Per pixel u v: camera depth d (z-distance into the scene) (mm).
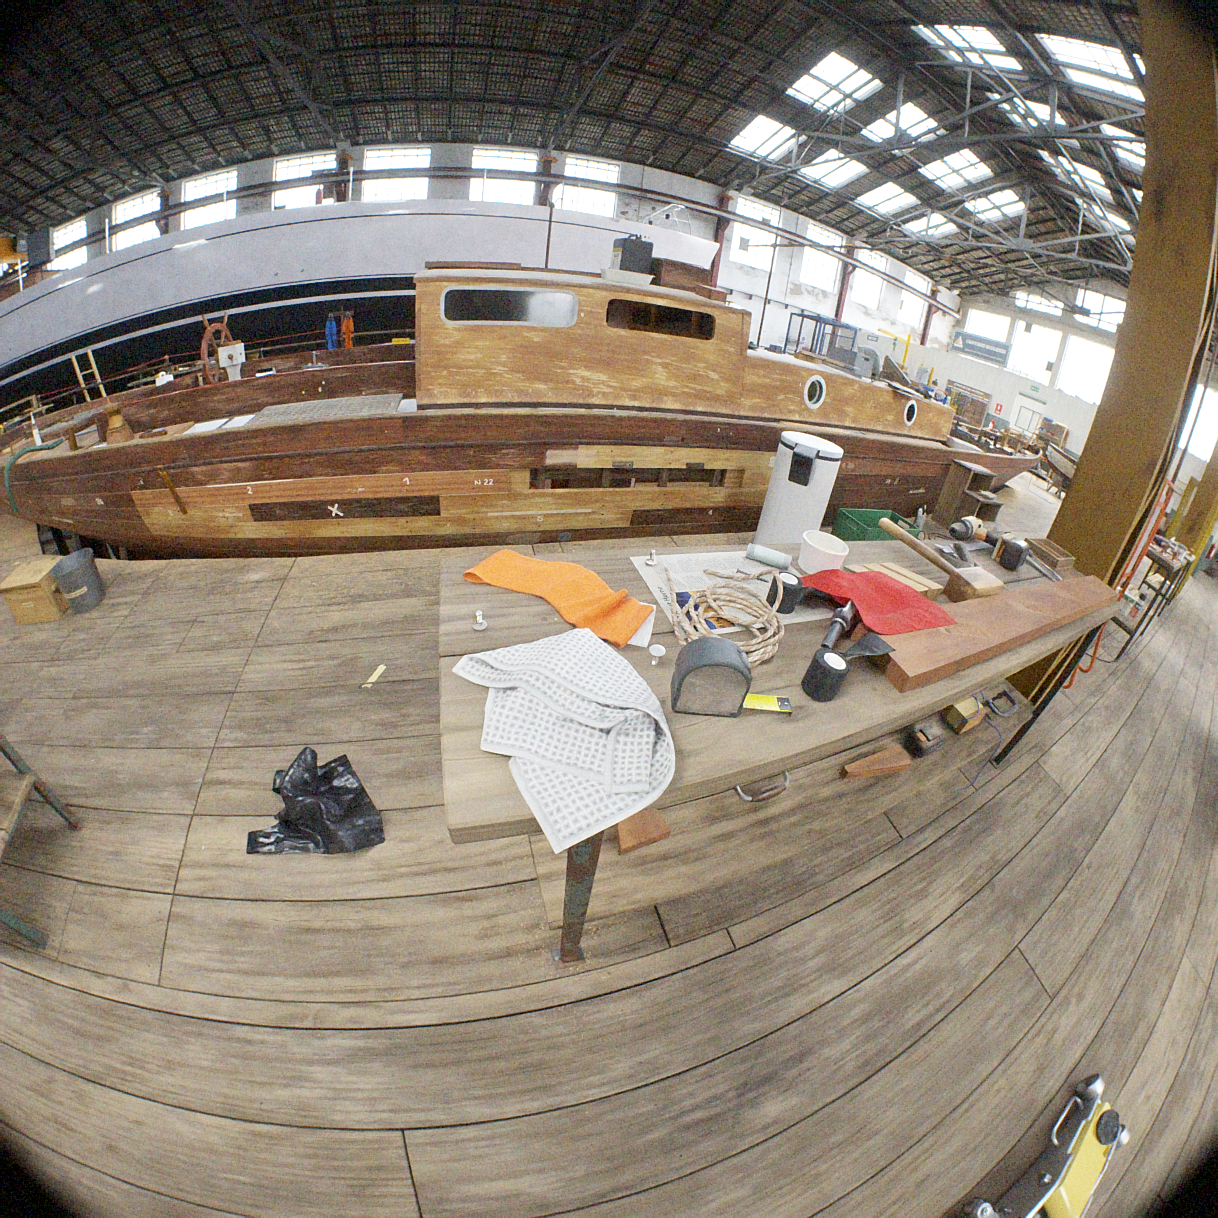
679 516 2623
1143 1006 415
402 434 1865
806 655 579
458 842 355
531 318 4364
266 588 1756
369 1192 305
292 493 1855
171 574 1731
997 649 597
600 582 668
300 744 1160
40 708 888
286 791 921
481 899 902
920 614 629
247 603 1650
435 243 6878
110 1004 373
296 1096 424
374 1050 562
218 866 781
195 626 1471
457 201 6492
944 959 764
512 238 7529
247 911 720
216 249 4813
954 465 3345
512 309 9134
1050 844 1000
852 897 949
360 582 1887
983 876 951
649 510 2520
